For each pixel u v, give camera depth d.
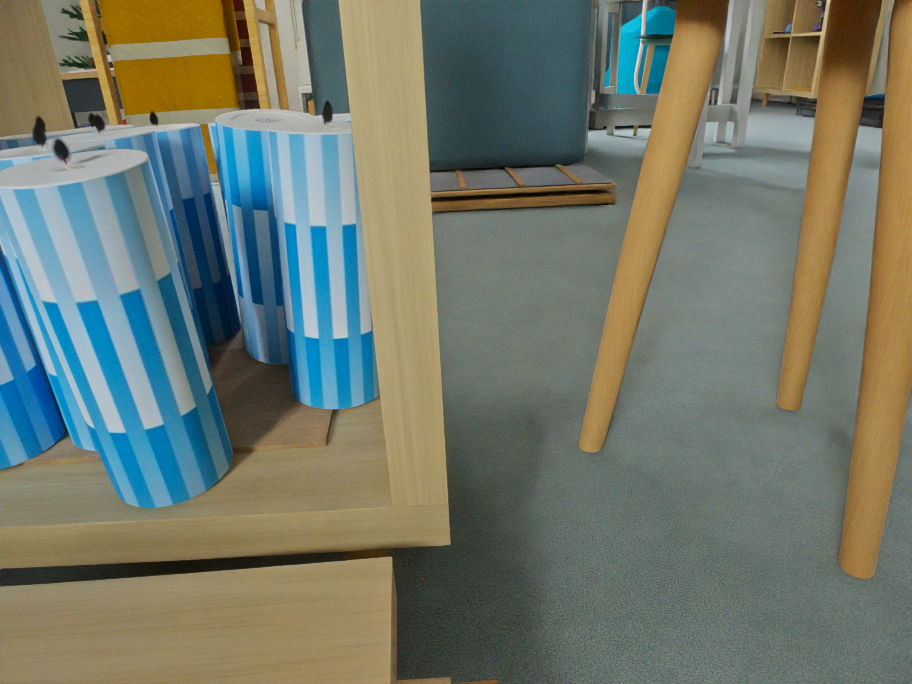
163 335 0.329
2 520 0.363
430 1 1.724
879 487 0.432
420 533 0.372
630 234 0.522
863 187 1.739
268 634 0.296
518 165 1.955
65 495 0.384
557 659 0.410
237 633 0.297
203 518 0.360
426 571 0.488
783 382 0.668
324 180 0.388
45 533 0.360
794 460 0.596
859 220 1.408
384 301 0.305
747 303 0.971
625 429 0.660
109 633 0.299
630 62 4.197
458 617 0.445
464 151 1.911
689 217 1.489
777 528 0.512
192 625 0.302
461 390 0.754
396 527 0.369
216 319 0.584
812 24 3.868
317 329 0.432
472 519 0.541
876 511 0.438
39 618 0.308
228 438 0.406
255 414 0.458
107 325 0.308
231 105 1.476
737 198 1.661
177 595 0.320
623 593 0.458
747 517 0.526
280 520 0.363
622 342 0.562
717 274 1.102
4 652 0.290
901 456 0.592
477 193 1.616
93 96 2.212
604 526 0.525
